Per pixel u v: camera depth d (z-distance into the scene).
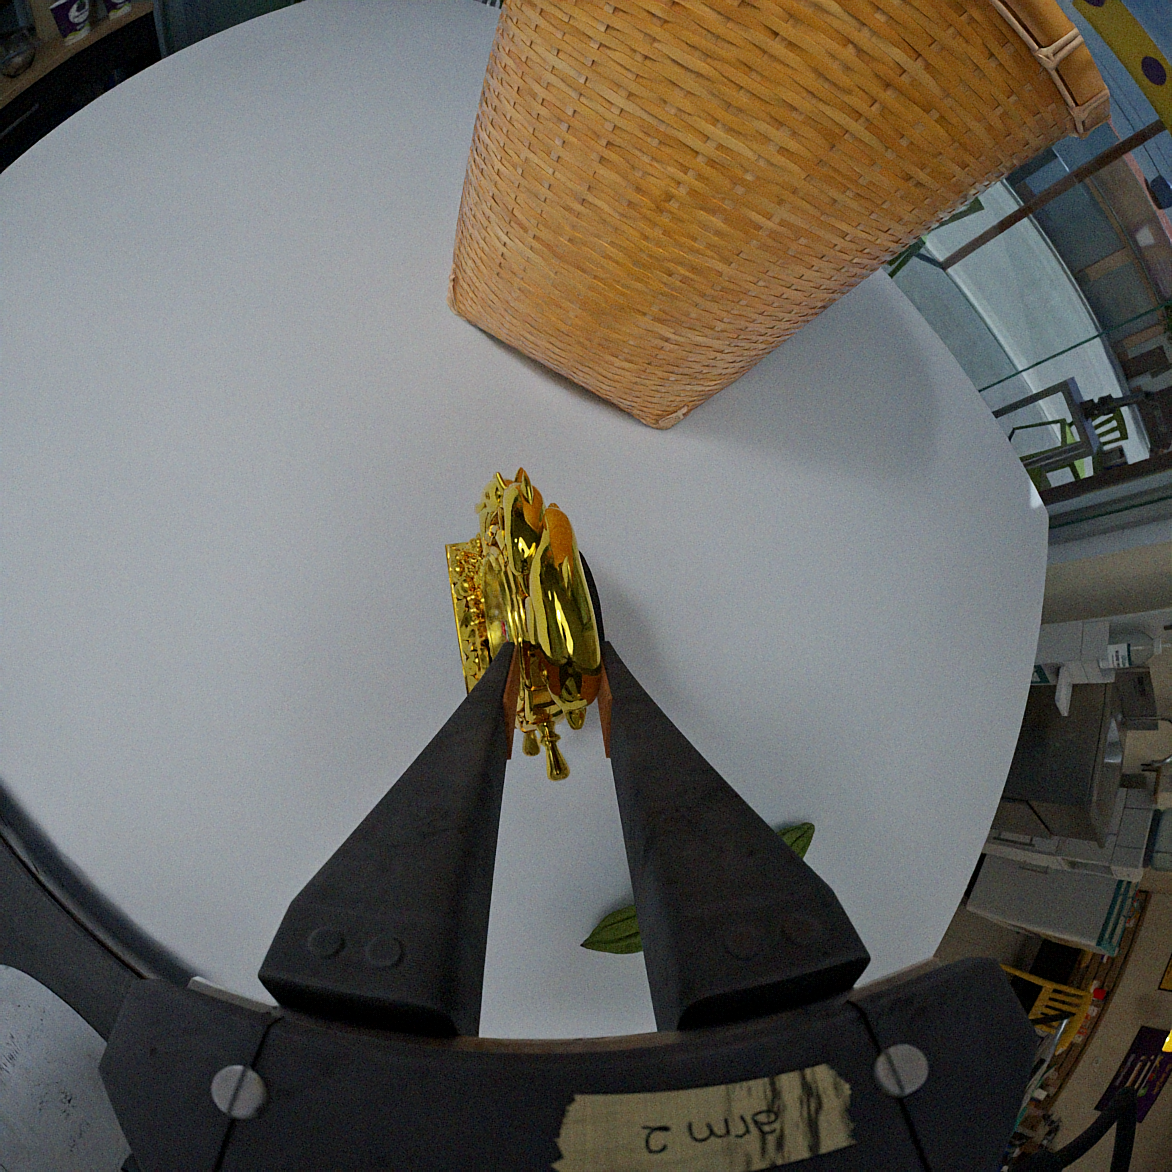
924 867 0.372
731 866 0.057
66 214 0.178
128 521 0.204
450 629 0.264
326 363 0.259
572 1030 0.242
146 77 0.198
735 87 0.092
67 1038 0.073
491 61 0.133
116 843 0.170
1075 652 0.724
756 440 0.360
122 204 0.203
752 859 0.058
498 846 0.252
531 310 0.231
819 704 0.344
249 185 0.248
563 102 0.120
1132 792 0.960
